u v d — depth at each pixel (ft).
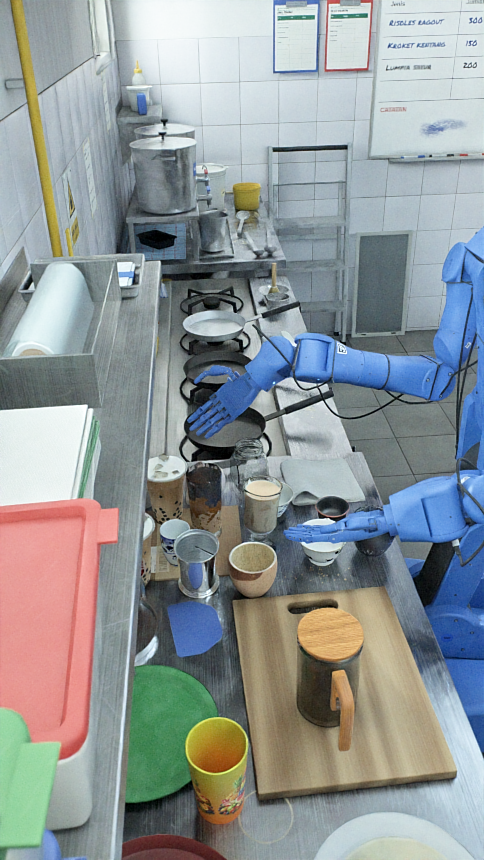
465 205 13.007
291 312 8.452
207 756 3.141
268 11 11.170
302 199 12.744
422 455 10.443
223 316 8.302
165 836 2.961
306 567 4.422
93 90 8.174
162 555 4.526
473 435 5.233
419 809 3.101
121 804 1.515
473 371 12.687
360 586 4.269
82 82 7.343
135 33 11.202
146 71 11.485
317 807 3.120
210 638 3.944
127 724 1.683
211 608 4.136
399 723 3.400
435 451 10.525
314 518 4.830
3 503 2.063
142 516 2.344
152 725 3.472
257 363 5.095
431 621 5.563
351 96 11.896
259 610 4.044
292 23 11.206
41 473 2.189
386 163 12.513
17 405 2.864
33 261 4.672
